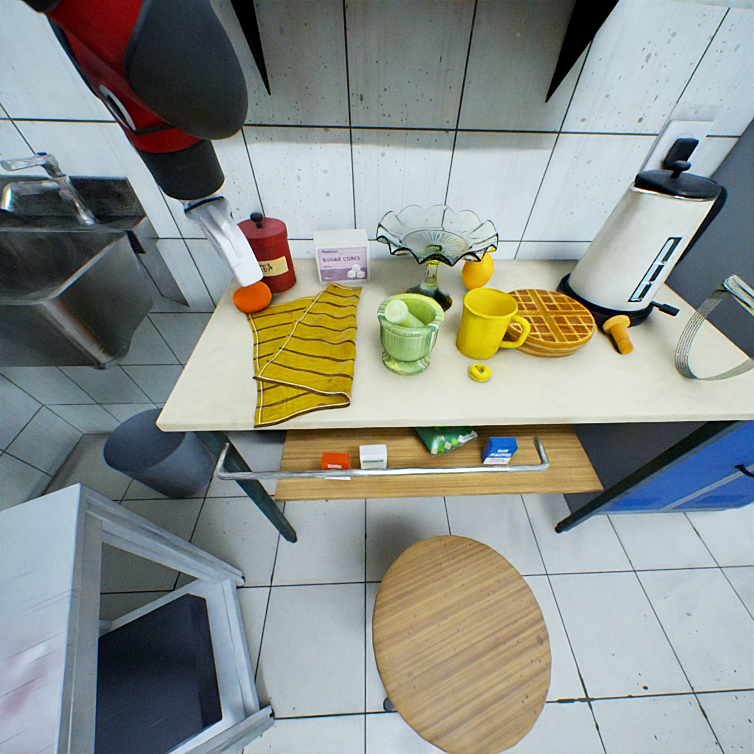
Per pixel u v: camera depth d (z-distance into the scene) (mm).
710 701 824
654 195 465
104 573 977
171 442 1177
